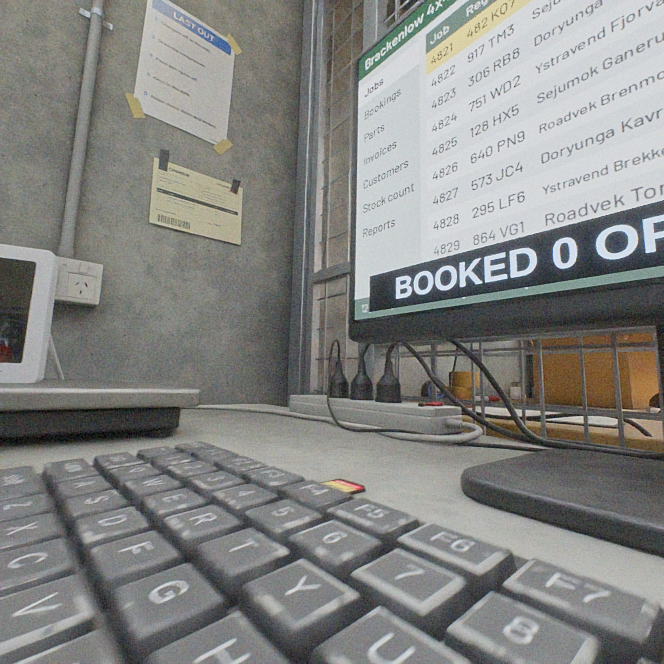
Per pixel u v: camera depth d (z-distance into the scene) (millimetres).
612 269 216
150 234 791
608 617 62
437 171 321
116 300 739
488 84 293
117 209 756
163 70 840
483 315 275
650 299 203
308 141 1020
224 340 872
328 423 523
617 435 496
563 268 236
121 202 762
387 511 108
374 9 766
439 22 338
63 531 110
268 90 1020
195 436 380
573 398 1192
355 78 426
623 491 184
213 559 83
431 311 310
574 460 257
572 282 232
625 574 127
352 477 241
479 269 280
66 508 116
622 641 59
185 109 863
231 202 915
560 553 141
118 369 730
